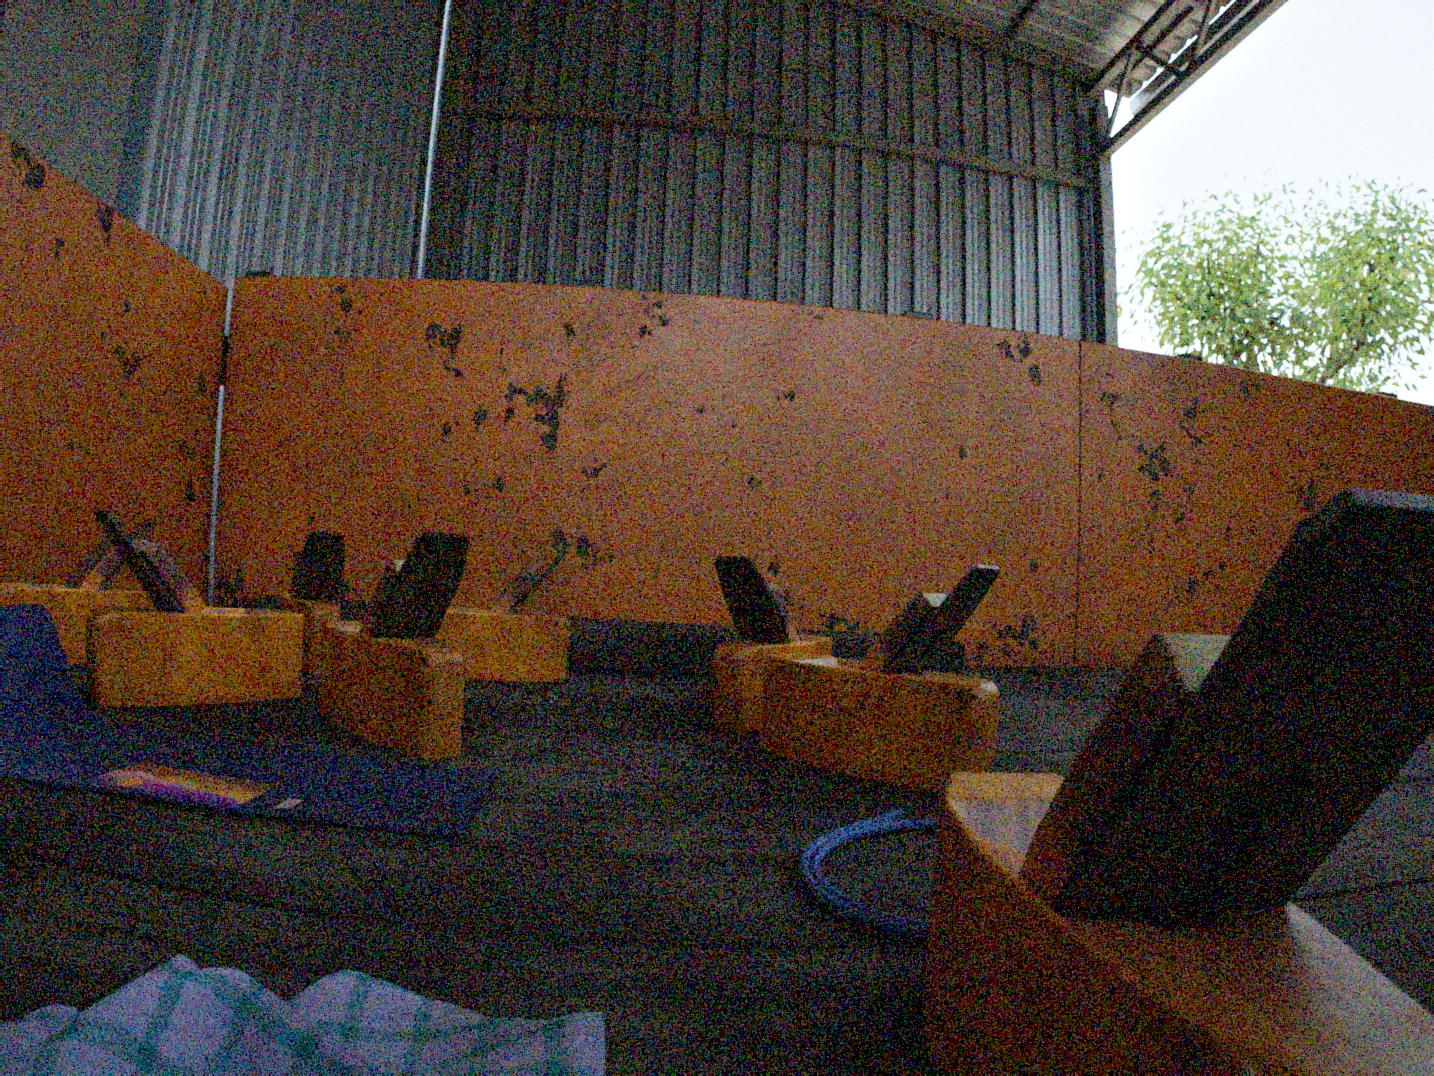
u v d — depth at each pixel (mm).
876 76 5363
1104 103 5506
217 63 2412
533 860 386
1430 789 508
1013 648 1458
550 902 338
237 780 438
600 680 1023
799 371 1439
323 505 1368
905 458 1450
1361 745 115
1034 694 1084
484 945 290
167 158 2188
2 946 217
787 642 800
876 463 1446
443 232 4932
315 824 395
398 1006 197
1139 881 141
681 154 5243
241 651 663
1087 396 1483
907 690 567
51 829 319
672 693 956
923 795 545
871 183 5336
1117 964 130
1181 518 1494
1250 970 121
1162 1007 115
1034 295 5439
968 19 5394
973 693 539
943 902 230
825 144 5319
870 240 5324
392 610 583
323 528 1367
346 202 3762
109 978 216
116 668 574
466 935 296
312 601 899
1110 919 149
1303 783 132
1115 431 1486
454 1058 175
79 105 1903
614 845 418
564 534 1400
